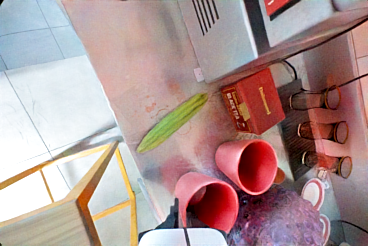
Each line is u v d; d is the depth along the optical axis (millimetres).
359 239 524
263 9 182
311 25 150
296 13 156
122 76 280
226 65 260
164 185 314
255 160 340
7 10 870
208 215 295
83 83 1015
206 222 281
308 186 475
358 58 381
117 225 1112
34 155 932
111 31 271
